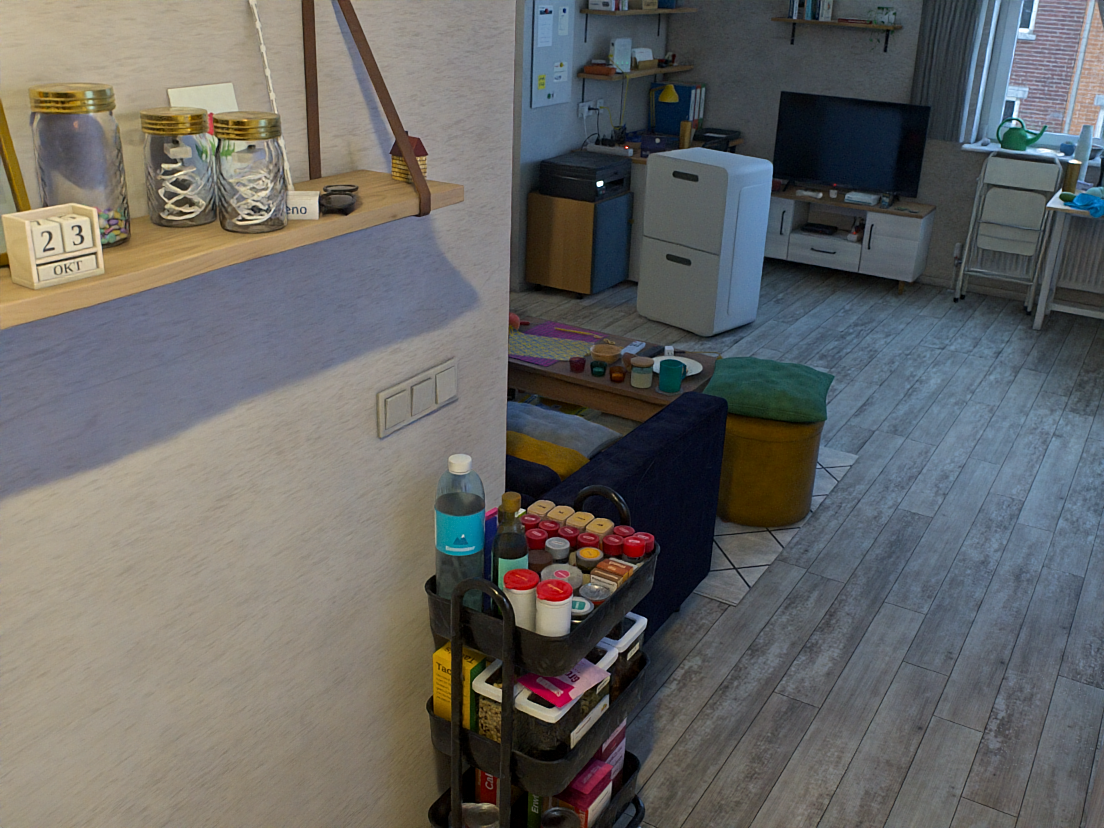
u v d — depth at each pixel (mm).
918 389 5007
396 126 1454
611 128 6711
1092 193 5565
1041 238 6088
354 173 1602
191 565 1530
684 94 6879
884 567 3506
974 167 6347
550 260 6094
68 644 1372
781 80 6770
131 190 1295
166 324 1390
